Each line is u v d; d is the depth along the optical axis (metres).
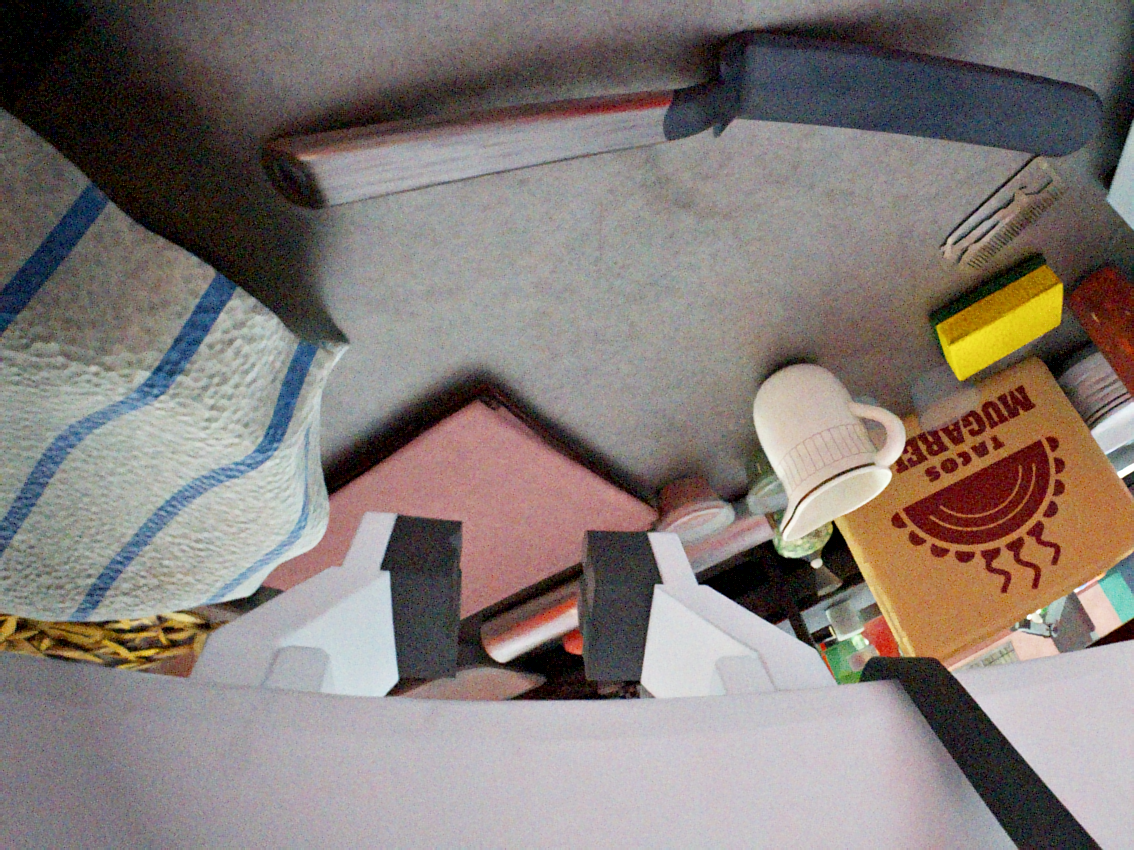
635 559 0.089
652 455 0.442
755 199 0.294
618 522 0.469
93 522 0.146
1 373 0.086
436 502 0.334
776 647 0.078
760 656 0.075
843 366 0.465
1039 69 0.300
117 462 0.139
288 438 0.177
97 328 0.104
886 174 0.320
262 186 0.162
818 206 0.317
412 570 0.069
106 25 0.092
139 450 0.140
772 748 0.052
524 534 0.415
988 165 0.349
